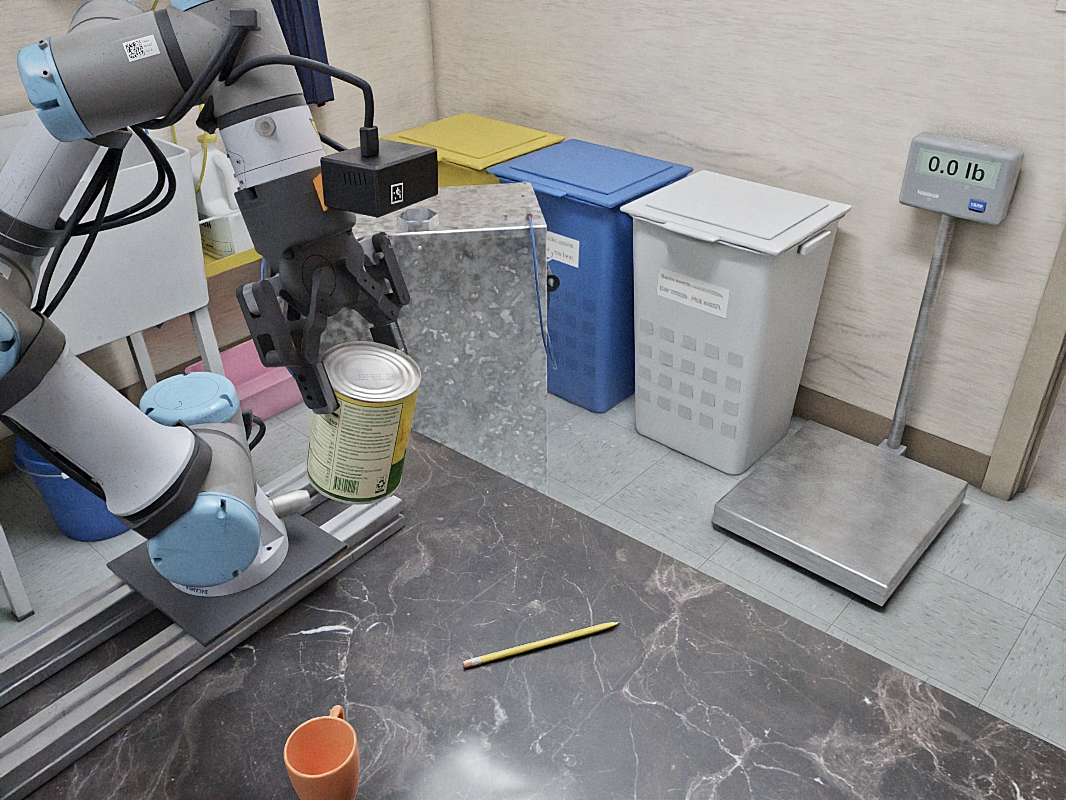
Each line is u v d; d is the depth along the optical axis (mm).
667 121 2458
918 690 869
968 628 1884
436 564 1025
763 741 823
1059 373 2083
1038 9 1779
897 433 2297
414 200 592
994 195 1890
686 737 827
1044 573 2019
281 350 606
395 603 974
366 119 564
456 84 2940
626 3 2394
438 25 2886
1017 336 2064
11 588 1888
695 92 2364
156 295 1882
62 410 677
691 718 845
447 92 2983
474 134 2663
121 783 794
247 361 2731
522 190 1742
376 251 696
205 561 761
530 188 1753
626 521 2185
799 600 1957
